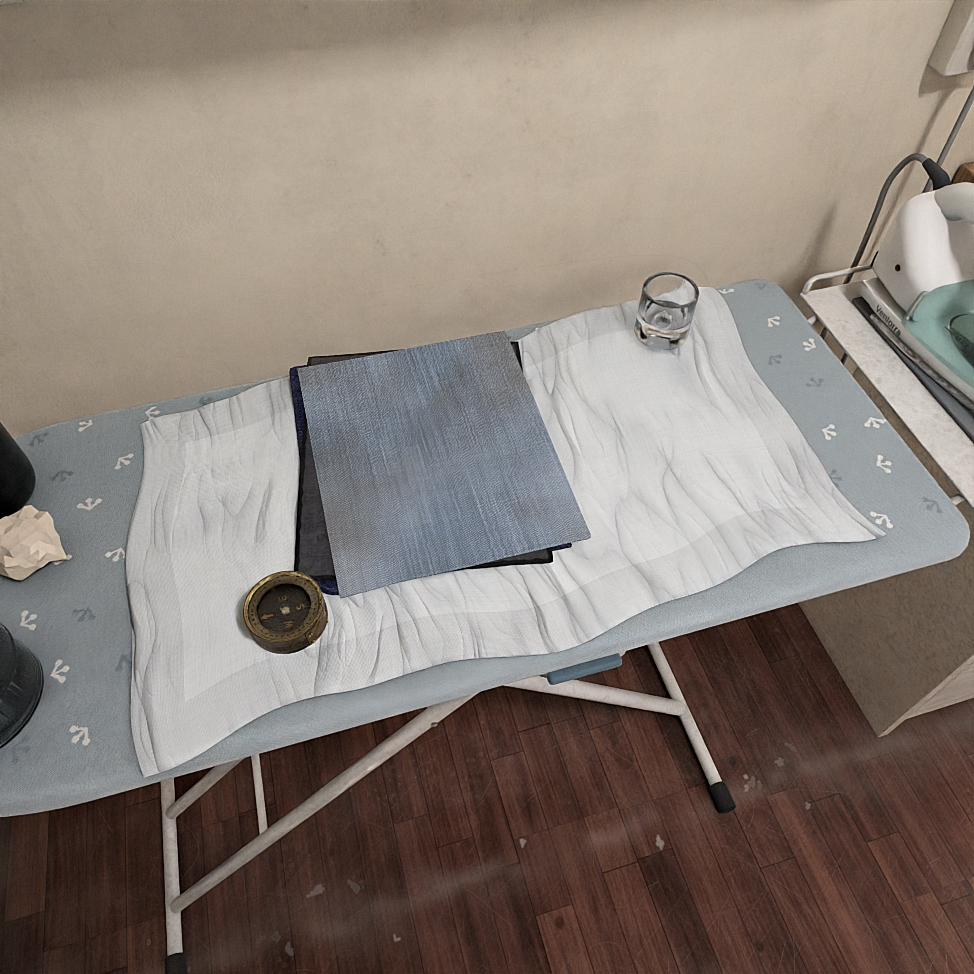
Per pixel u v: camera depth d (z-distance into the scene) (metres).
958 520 0.686
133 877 1.320
